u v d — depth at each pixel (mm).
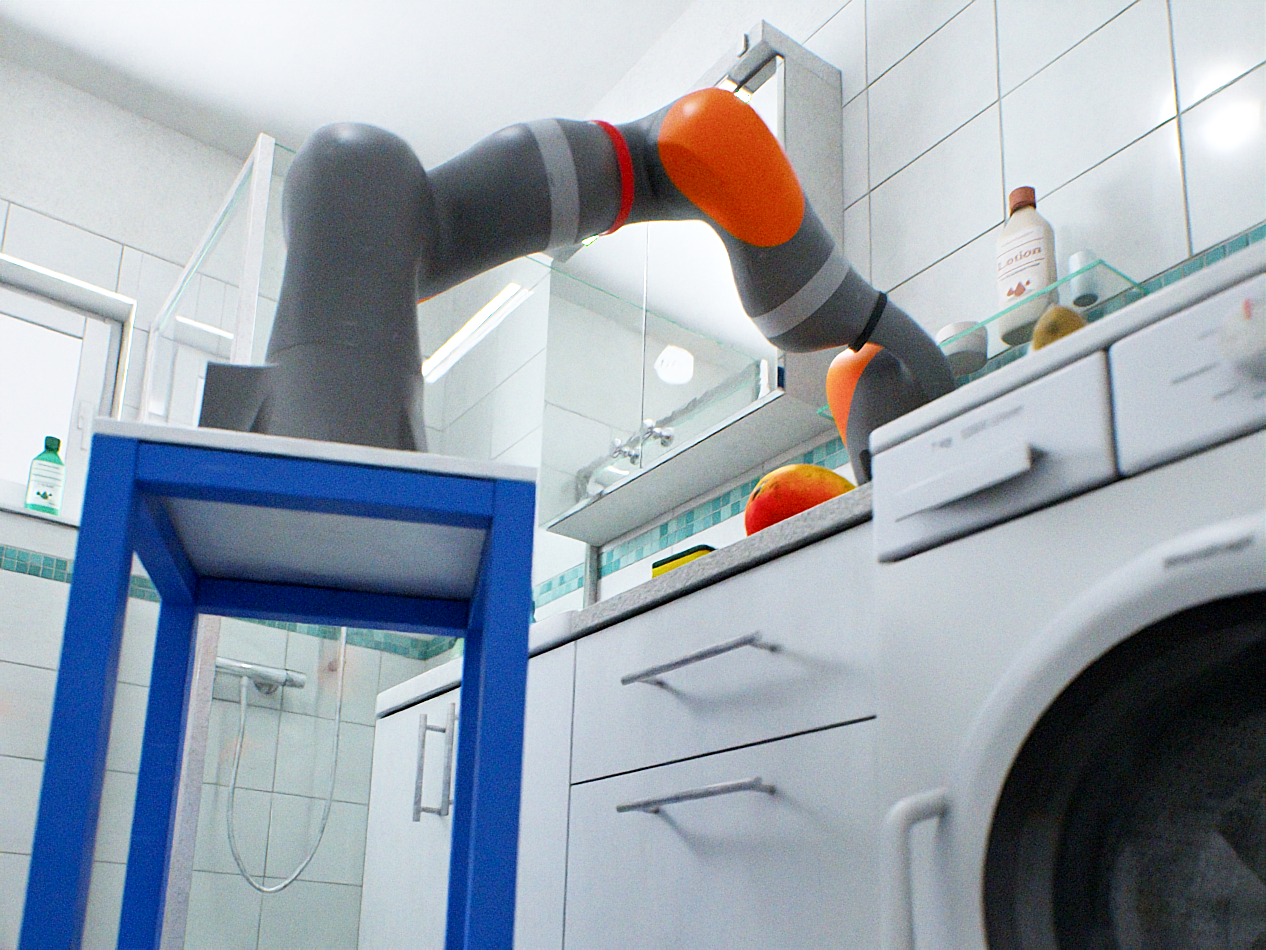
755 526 1304
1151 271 1448
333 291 1162
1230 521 674
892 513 945
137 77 2760
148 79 2764
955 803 794
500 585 1018
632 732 1381
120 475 985
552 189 1276
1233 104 1392
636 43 2597
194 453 1001
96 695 941
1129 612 710
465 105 2800
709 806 1239
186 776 1871
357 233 1164
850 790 1073
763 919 1142
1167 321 766
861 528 1116
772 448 1969
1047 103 1628
